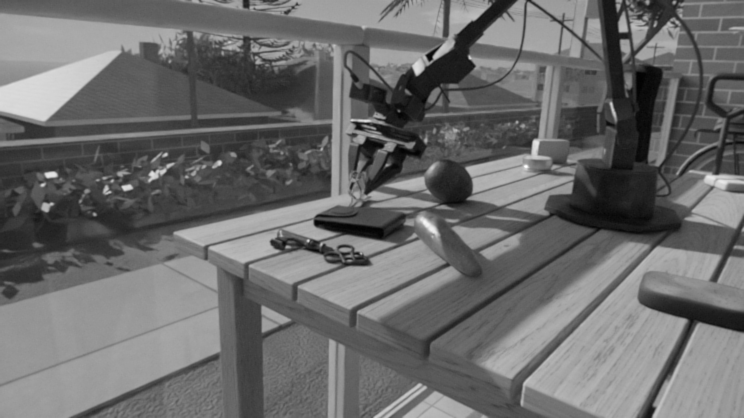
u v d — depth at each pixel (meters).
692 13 3.163
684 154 3.325
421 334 0.437
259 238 0.667
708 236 0.757
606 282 0.567
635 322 0.474
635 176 0.775
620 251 0.674
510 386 0.382
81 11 0.569
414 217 0.795
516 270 0.592
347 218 0.717
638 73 2.173
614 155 0.790
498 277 0.569
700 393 0.368
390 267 0.586
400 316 0.468
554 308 0.497
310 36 0.832
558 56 1.637
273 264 0.581
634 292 0.543
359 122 0.876
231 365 0.719
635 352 0.421
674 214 0.823
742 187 1.084
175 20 0.654
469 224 0.769
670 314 0.494
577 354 0.415
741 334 0.459
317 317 0.596
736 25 3.031
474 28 0.818
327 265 0.584
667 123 3.312
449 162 0.865
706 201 0.989
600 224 0.767
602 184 0.791
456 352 0.412
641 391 0.368
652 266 0.623
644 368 0.398
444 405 1.521
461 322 0.479
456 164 0.866
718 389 0.373
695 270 0.615
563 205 0.852
